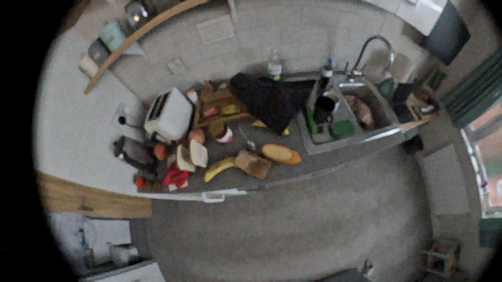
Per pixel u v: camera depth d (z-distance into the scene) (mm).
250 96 504
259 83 517
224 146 509
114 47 123
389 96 846
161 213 1048
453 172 578
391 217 1002
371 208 1095
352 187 1227
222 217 1113
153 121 357
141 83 418
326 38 517
